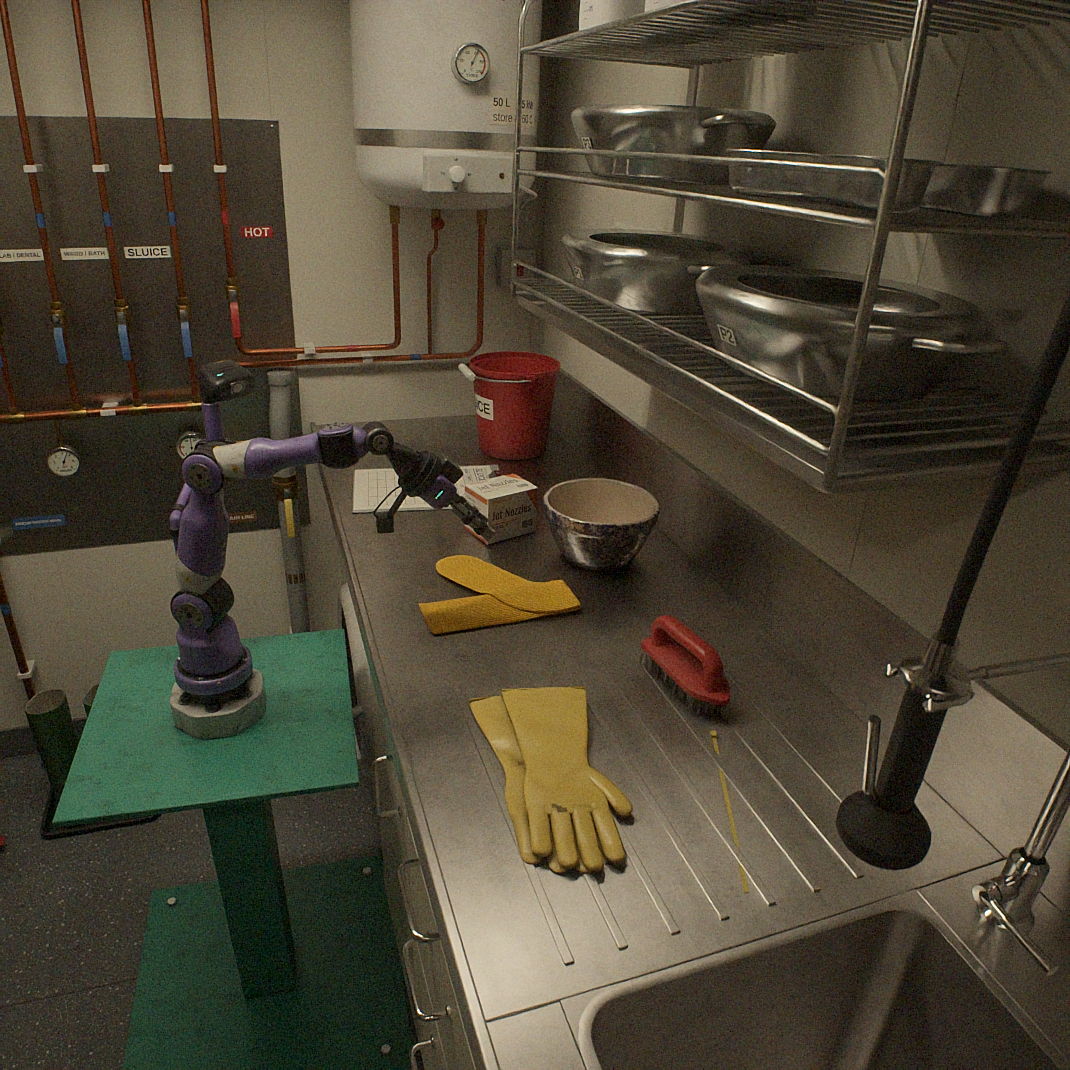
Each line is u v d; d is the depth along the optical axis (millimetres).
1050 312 740
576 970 708
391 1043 1497
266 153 1726
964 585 521
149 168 1666
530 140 1585
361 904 1778
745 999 757
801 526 1146
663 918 758
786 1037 816
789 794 914
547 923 752
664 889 792
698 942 738
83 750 1206
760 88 1117
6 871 1813
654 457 1533
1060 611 765
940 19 720
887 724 997
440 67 1425
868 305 561
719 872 813
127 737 1238
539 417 1813
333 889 1811
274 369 1934
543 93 1857
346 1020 1533
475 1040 648
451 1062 999
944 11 688
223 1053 1460
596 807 868
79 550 1973
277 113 1702
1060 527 756
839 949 777
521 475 1766
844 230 993
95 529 1960
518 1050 641
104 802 1114
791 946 745
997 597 835
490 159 1495
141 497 1964
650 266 1027
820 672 1117
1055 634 772
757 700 1071
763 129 974
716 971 721
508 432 1808
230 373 1404
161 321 1806
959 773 890
